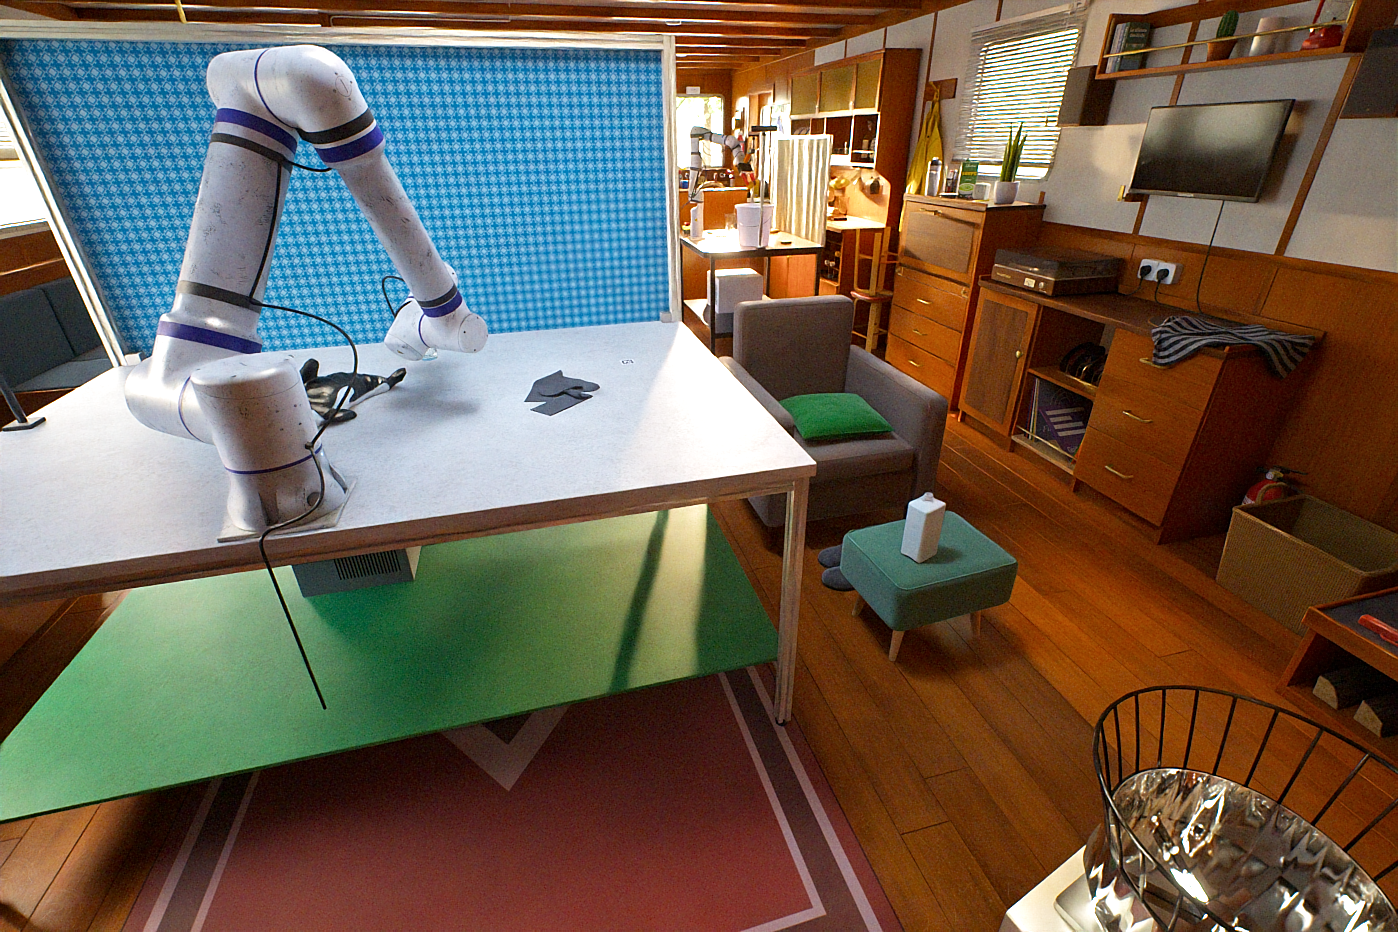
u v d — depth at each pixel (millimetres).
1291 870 823
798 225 4815
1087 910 803
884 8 4020
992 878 1392
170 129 1848
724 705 1821
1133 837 670
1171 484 2391
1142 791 883
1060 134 3177
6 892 1392
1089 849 869
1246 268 2429
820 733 1736
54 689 1612
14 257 3277
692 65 7144
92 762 1419
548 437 1514
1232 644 2018
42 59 1716
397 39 1860
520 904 1353
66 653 2049
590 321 2410
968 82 3714
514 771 1639
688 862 1427
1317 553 1943
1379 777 1597
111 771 1398
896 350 4233
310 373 1618
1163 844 874
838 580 2269
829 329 2770
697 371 1931
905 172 4460
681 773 1628
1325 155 2148
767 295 5578
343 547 1200
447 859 1440
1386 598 1755
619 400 1723
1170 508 2429
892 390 2539
